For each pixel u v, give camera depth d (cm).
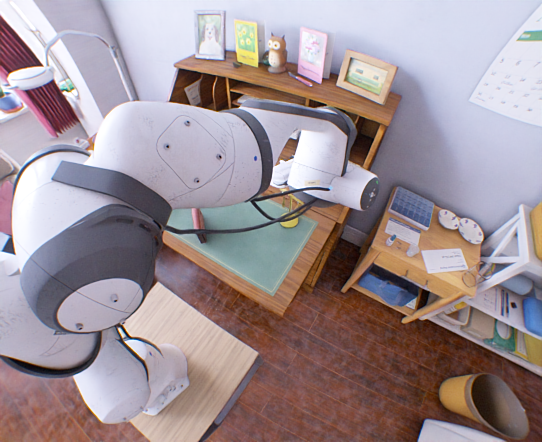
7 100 130.3
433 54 62.5
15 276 17.1
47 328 19.4
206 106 109.0
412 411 102.2
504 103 59.8
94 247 14.4
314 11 71.4
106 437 94.7
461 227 94.3
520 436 77.3
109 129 16.8
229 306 137.0
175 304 76.6
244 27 76.2
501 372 109.2
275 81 78.9
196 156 20.1
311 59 74.9
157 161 18.1
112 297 15.2
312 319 132.9
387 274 130.8
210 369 65.7
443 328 126.3
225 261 72.2
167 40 112.1
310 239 76.4
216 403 60.4
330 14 69.7
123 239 16.1
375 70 67.3
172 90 96.8
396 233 93.9
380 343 124.2
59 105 148.0
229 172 23.3
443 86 67.8
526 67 52.6
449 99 69.6
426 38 60.3
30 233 14.1
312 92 74.5
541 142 61.6
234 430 100.6
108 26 120.9
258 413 105.6
